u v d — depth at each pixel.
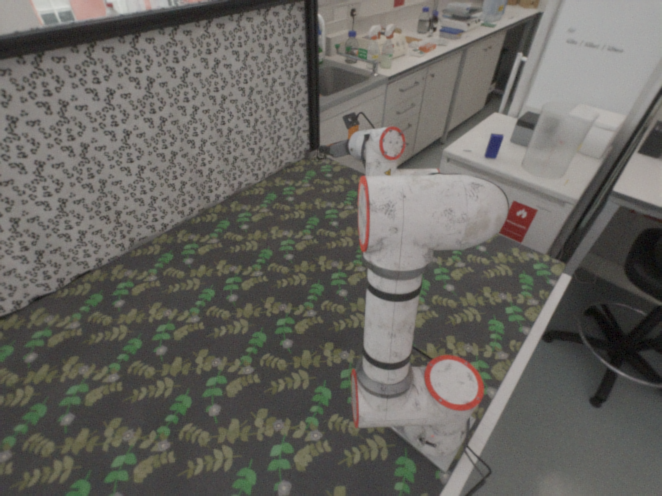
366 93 2.121
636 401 1.651
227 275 1.241
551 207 1.467
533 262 1.293
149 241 1.366
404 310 0.593
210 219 1.464
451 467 0.817
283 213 1.495
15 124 0.920
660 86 1.503
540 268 1.272
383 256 0.535
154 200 1.317
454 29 2.838
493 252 1.330
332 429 0.875
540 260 1.301
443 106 3.090
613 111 1.648
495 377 0.975
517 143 1.702
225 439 0.858
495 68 3.863
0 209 0.977
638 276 1.353
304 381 0.964
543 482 1.416
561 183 1.459
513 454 1.488
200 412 0.904
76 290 1.189
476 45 3.015
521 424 1.575
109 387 0.950
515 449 1.502
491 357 1.018
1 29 1.432
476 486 0.887
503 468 1.451
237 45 1.285
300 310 1.134
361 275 1.244
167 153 1.280
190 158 1.363
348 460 0.826
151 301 1.158
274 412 0.904
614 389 1.692
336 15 2.544
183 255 1.311
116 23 0.945
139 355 1.018
